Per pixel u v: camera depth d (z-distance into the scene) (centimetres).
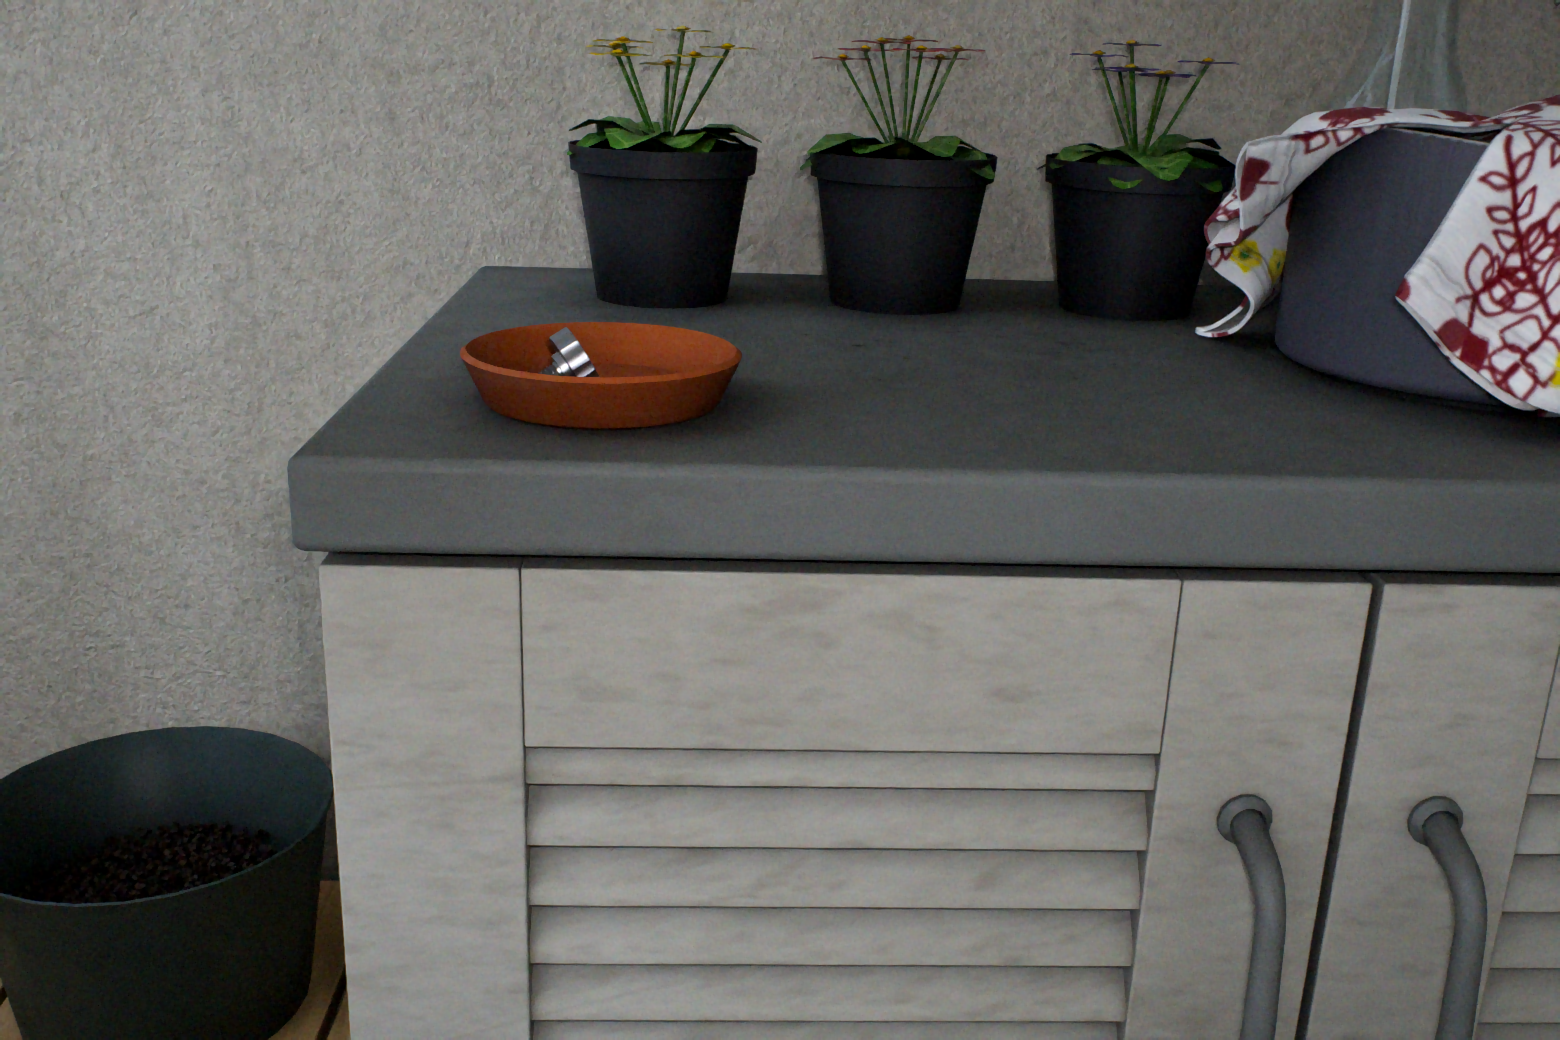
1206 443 55.2
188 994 80.7
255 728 100.2
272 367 92.4
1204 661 53.6
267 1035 86.1
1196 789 55.2
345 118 87.9
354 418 54.5
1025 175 90.6
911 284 78.1
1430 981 58.4
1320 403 62.1
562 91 87.9
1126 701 54.0
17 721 99.3
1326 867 57.4
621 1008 57.6
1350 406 61.8
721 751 54.7
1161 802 55.3
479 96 87.8
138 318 91.1
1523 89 90.1
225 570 96.5
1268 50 88.8
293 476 49.6
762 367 65.2
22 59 86.1
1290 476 51.4
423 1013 56.9
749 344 69.9
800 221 90.9
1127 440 55.2
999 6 87.4
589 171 76.1
